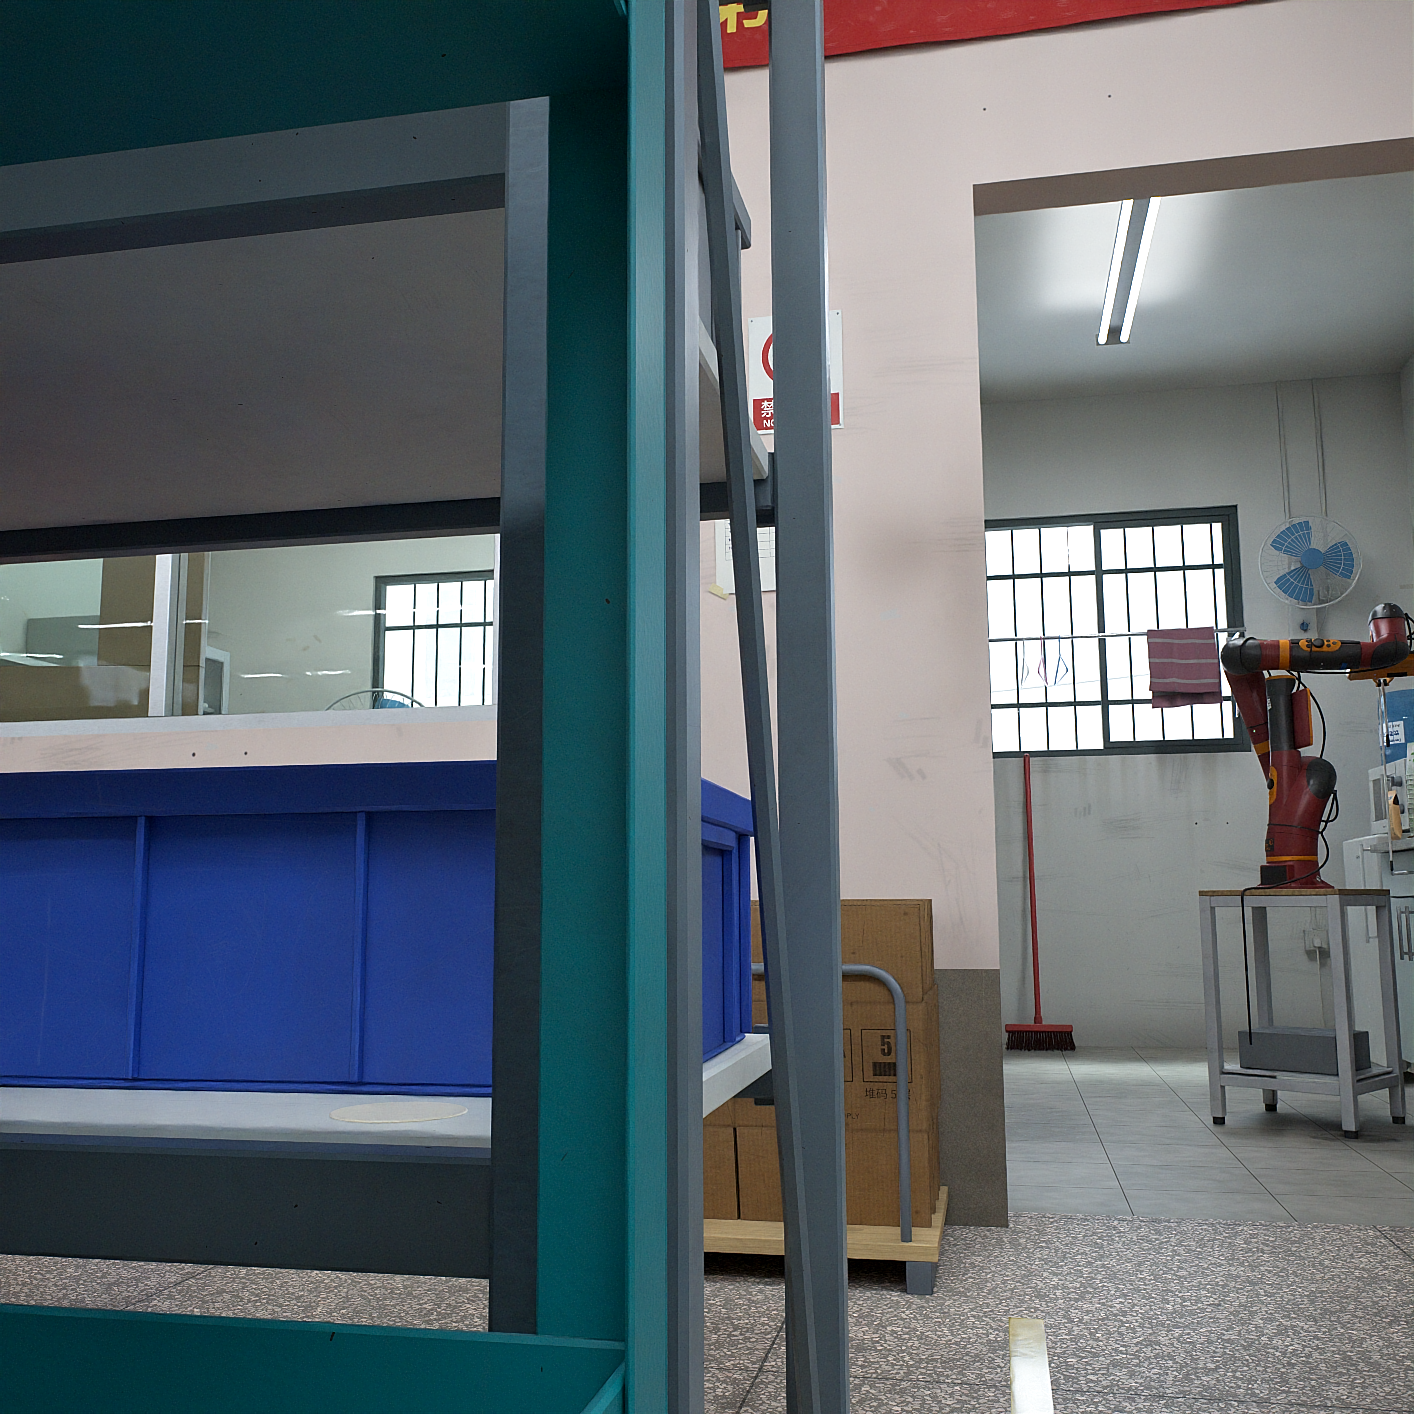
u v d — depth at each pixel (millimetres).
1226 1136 3654
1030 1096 4436
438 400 819
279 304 687
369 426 862
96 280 660
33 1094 640
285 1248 491
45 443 890
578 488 336
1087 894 6083
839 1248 893
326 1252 488
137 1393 323
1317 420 6140
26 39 326
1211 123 2845
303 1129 534
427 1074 628
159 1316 326
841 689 2844
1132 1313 2080
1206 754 6061
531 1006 400
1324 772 3926
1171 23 2890
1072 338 5727
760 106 3054
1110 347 5822
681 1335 458
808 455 968
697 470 521
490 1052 623
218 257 637
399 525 1029
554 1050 319
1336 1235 2560
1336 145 2788
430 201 548
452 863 639
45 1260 2430
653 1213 298
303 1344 317
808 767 938
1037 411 6414
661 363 333
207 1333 322
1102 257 5011
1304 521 5865
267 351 745
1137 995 5986
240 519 1057
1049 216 4711
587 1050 317
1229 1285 2229
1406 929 4322
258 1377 318
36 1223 512
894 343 2919
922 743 2796
